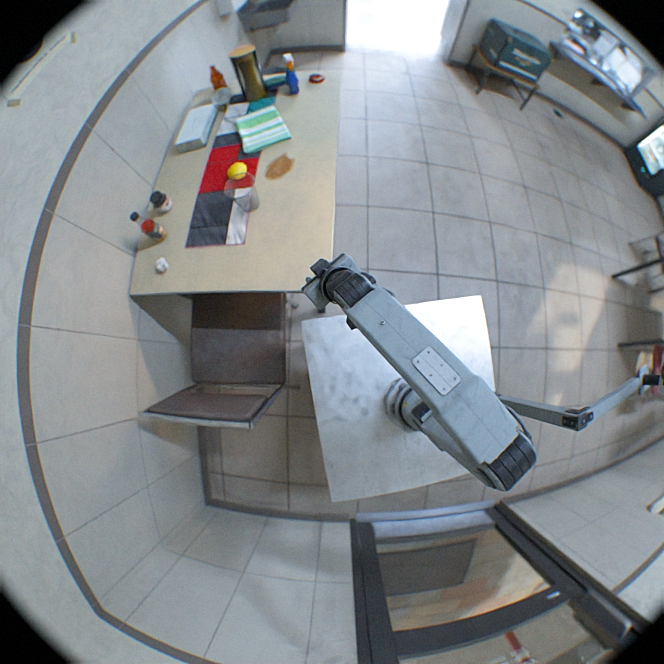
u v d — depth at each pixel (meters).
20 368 0.355
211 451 1.554
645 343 1.236
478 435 0.326
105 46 0.248
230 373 1.120
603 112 1.386
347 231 1.636
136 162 0.731
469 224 1.643
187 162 0.890
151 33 0.390
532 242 1.640
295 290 0.855
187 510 1.204
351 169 1.666
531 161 1.692
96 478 0.606
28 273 0.368
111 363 0.777
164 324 1.148
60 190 0.412
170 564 0.786
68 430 0.524
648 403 1.555
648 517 0.588
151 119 0.710
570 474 1.530
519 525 1.183
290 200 0.874
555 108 1.770
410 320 0.408
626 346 1.471
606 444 1.539
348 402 0.893
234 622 0.556
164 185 0.884
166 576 0.696
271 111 0.883
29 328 0.392
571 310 1.610
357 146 1.680
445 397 0.350
